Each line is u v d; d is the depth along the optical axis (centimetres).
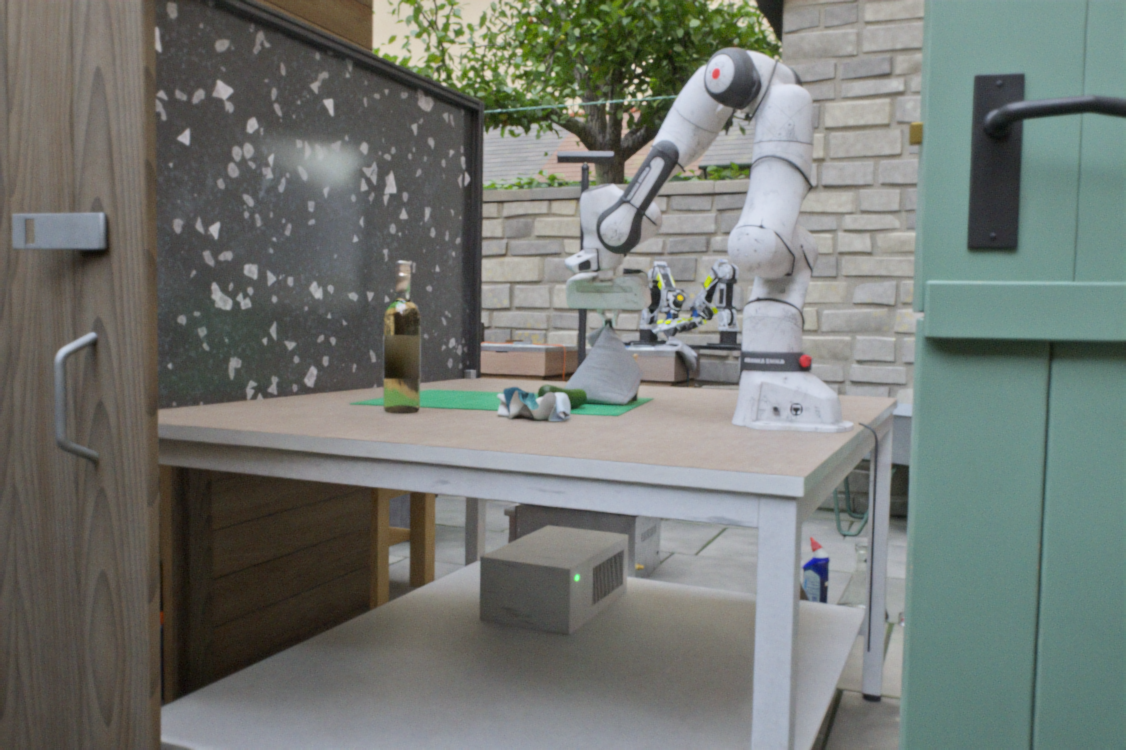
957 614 86.7
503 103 602.5
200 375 197.6
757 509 122.9
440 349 284.8
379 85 251.1
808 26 498.5
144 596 105.6
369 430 159.7
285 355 221.5
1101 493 83.4
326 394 230.6
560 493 134.5
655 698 192.6
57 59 109.2
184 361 193.5
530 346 493.6
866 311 493.5
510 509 375.0
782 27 554.6
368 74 246.5
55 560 113.5
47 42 110.0
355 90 241.7
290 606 250.9
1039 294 82.1
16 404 116.0
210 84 196.9
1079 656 84.5
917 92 479.4
